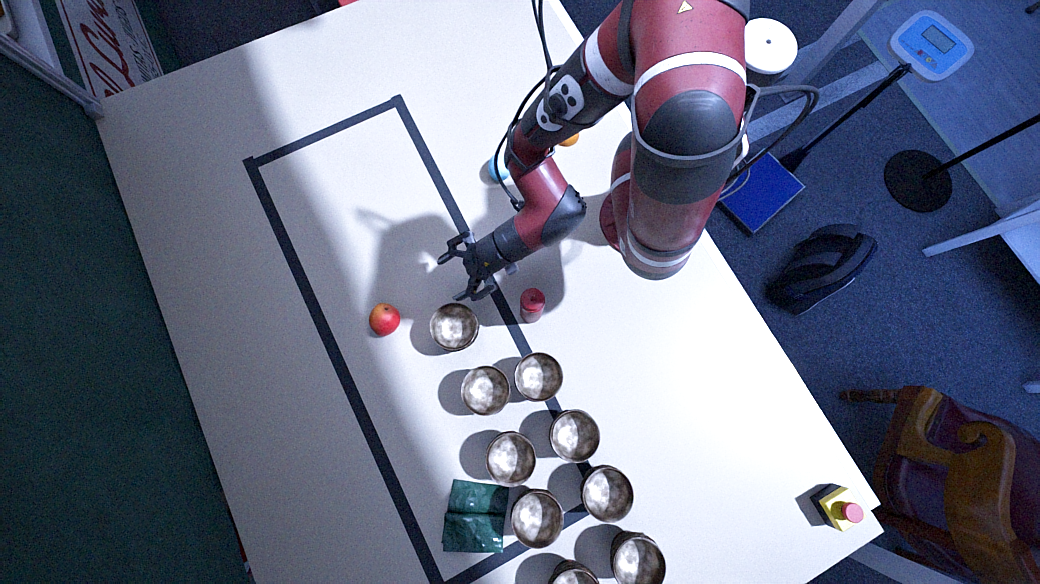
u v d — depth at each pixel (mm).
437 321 1020
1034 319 2043
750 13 2391
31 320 757
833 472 1029
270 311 1076
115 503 747
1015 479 1405
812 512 1007
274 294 1086
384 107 1212
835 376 1956
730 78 381
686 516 998
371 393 1039
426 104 1218
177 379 1017
